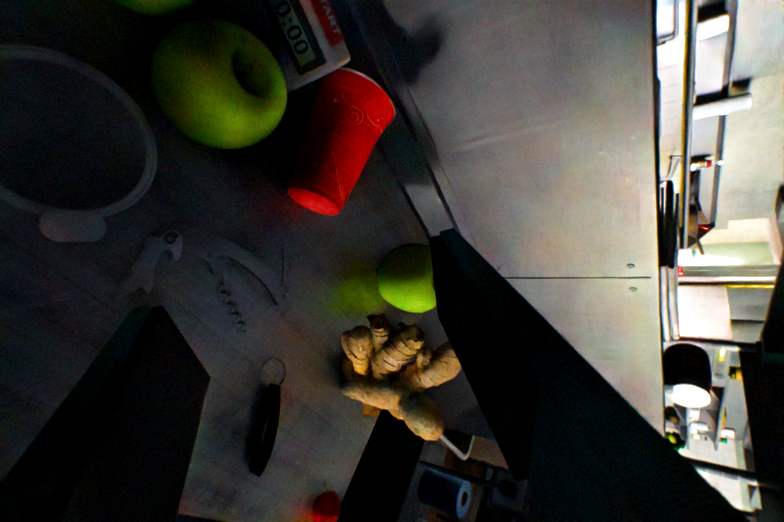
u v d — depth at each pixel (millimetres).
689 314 3895
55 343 211
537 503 1044
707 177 2850
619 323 542
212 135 236
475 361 51
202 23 217
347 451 401
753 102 2461
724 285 3951
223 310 291
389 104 340
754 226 6287
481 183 456
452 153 441
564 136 373
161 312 58
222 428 289
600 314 544
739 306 4115
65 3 218
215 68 213
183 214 268
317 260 370
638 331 539
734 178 2836
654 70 330
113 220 234
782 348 925
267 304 323
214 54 213
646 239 422
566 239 467
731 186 2885
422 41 360
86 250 223
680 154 2804
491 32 330
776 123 2497
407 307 413
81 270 221
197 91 215
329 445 380
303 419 353
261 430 303
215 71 214
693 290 4044
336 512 350
